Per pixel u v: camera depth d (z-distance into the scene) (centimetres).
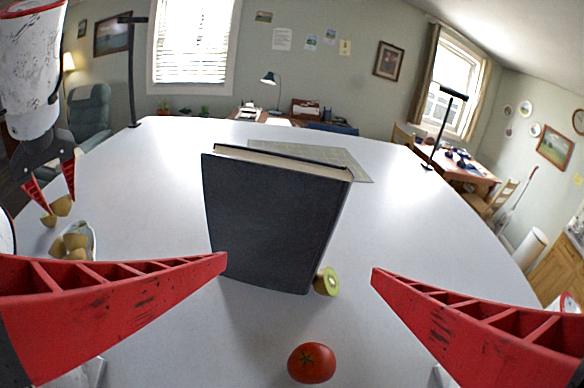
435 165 159.6
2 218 8.2
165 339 20.3
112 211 38.7
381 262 39.6
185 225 41.0
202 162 21.3
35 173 86.5
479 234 50.0
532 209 124.3
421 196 66.8
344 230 47.4
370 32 156.9
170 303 5.6
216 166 21.2
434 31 138.9
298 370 17.4
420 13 139.7
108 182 47.2
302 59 172.5
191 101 187.1
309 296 31.7
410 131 213.4
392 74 178.6
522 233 134.2
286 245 25.4
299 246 25.1
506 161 172.6
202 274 8.3
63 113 166.3
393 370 19.4
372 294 32.6
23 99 6.6
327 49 167.5
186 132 86.3
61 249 21.6
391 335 25.1
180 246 36.0
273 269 28.6
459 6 92.1
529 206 129.7
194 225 41.6
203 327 23.8
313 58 172.1
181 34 154.8
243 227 25.0
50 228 26.8
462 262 39.5
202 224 42.3
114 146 66.4
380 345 23.7
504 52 114.8
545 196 105.8
